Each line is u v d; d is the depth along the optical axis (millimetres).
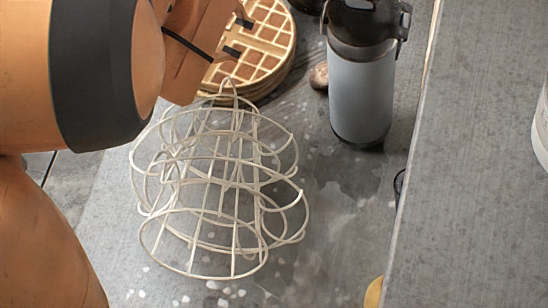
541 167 607
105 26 459
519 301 564
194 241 1092
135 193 1103
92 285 579
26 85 460
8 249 479
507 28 663
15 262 484
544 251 578
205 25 1056
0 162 502
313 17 1311
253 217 1166
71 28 455
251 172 1197
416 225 594
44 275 508
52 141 487
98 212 1186
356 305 1099
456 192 603
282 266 1130
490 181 605
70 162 2253
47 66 458
